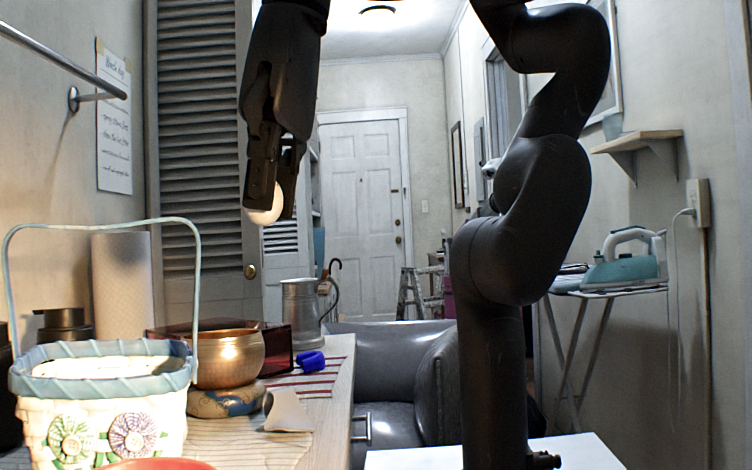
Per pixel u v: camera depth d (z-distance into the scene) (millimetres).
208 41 1650
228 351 802
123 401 521
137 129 1497
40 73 1000
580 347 2731
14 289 891
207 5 1669
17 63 921
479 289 772
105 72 1290
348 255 6655
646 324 2032
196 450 694
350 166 6678
